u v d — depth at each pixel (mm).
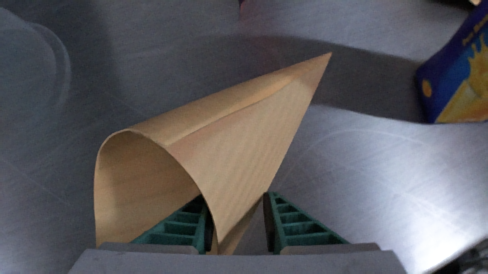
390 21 203
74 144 195
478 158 162
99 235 170
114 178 169
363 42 199
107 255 74
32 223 180
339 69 194
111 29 224
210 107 138
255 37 208
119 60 213
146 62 210
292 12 213
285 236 100
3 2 252
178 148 119
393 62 192
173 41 214
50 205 183
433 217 155
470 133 169
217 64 204
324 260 66
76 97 207
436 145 169
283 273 64
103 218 170
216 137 127
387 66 191
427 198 160
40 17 238
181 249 90
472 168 161
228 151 126
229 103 141
